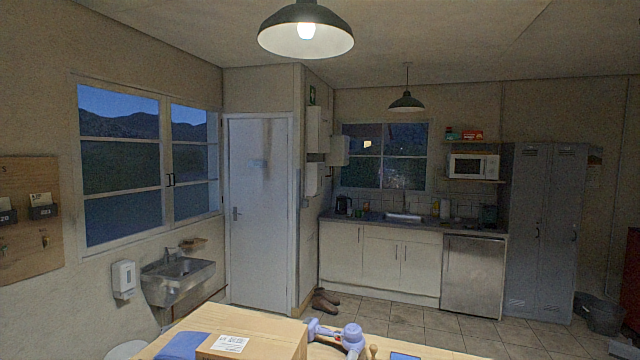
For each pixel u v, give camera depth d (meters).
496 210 3.365
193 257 2.660
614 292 3.092
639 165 2.940
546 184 2.813
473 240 2.889
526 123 3.203
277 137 2.834
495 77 3.119
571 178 2.749
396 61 2.629
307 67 2.786
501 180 3.075
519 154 2.860
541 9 1.645
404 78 3.226
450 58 2.521
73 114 1.691
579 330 2.788
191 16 1.806
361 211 3.381
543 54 2.381
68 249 1.675
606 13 1.679
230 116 2.956
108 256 1.901
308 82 2.906
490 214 3.013
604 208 3.057
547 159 2.794
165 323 2.382
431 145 3.594
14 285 1.451
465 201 3.449
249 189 2.978
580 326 2.853
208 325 1.248
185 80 2.472
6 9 1.377
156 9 1.723
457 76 3.105
